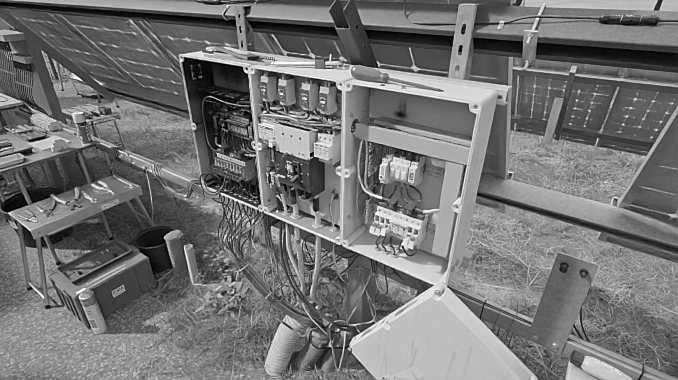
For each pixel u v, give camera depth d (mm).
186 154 3992
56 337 1961
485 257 2497
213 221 2883
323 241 1639
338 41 1452
